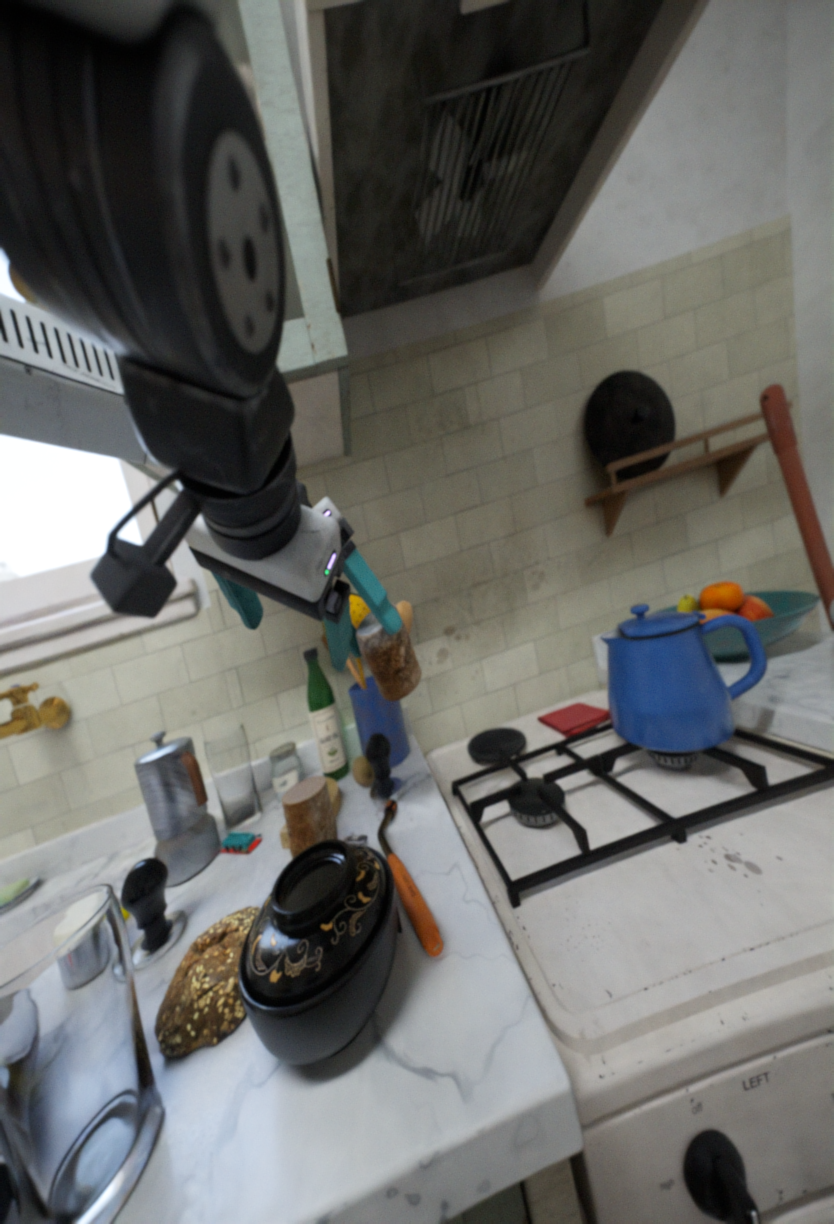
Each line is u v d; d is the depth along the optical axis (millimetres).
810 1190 304
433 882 409
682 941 336
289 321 476
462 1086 249
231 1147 263
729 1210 277
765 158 859
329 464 787
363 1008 269
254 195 126
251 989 278
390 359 788
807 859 378
